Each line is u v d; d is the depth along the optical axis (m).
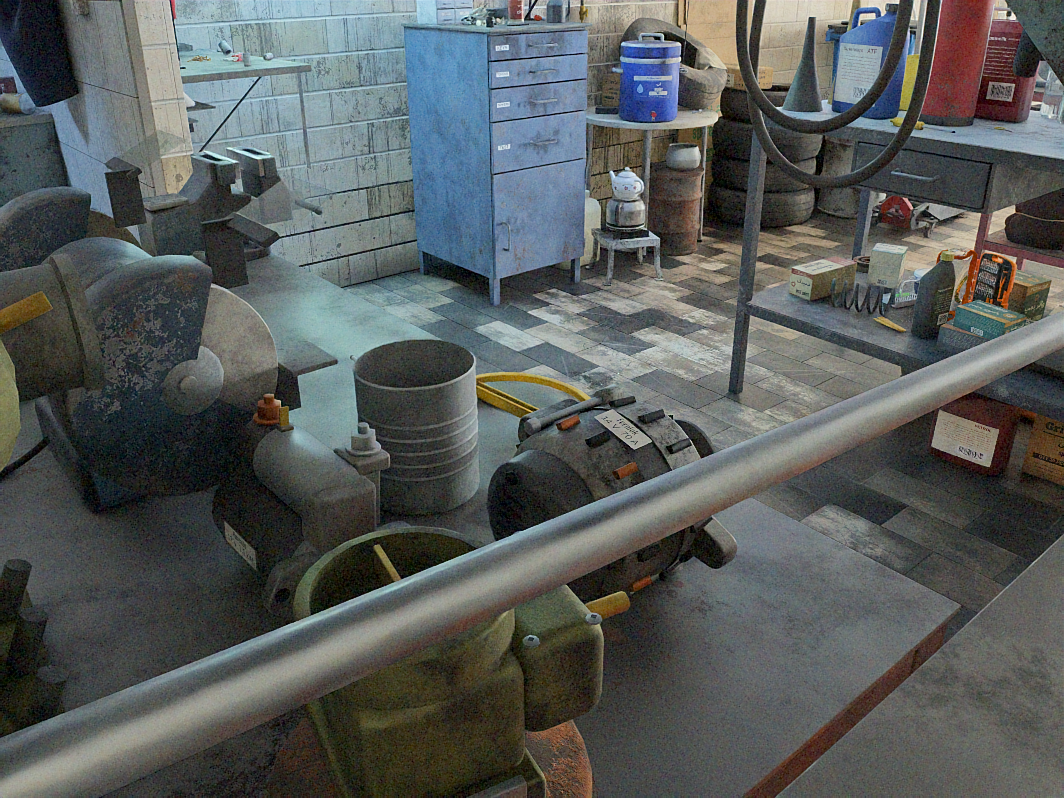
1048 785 0.186
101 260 0.726
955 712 0.206
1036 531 2.248
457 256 3.864
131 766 0.198
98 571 0.671
